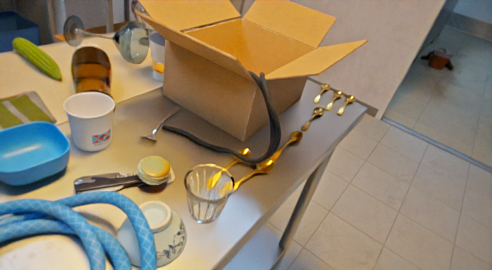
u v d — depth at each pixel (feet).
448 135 8.627
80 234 1.250
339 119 2.539
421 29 7.184
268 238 4.006
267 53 2.674
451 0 12.568
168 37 1.950
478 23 18.834
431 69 12.775
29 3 6.786
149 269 1.127
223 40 2.619
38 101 1.871
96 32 5.932
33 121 1.739
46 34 6.892
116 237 1.371
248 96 1.888
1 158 1.554
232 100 1.972
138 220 1.203
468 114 9.973
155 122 2.059
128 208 1.242
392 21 7.480
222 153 1.941
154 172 1.555
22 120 1.724
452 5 14.318
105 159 1.719
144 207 1.328
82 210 1.444
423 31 7.173
